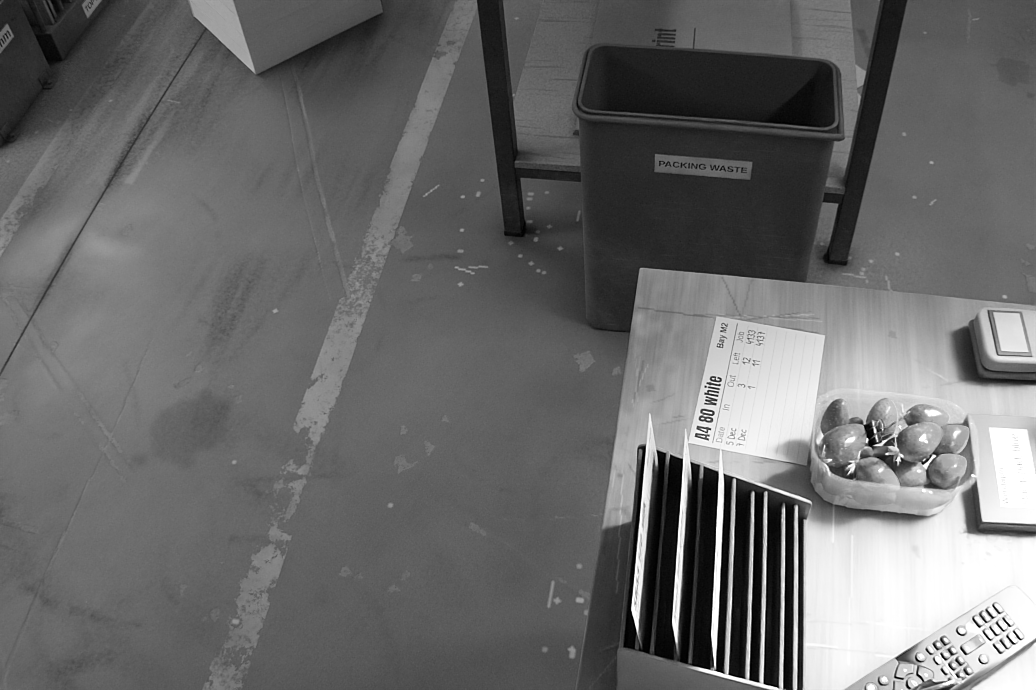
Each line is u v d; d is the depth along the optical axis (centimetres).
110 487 191.7
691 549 77.5
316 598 175.1
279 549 181.4
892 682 73.3
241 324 214.6
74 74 277.5
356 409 199.1
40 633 173.5
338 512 185.4
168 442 197.3
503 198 215.7
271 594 176.1
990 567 80.2
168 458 195.0
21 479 194.1
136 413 202.2
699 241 181.6
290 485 189.4
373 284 218.6
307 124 253.7
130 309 219.7
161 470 193.4
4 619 175.4
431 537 181.1
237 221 234.0
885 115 241.8
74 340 215.4
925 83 248.6
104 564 181.5
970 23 263.8
